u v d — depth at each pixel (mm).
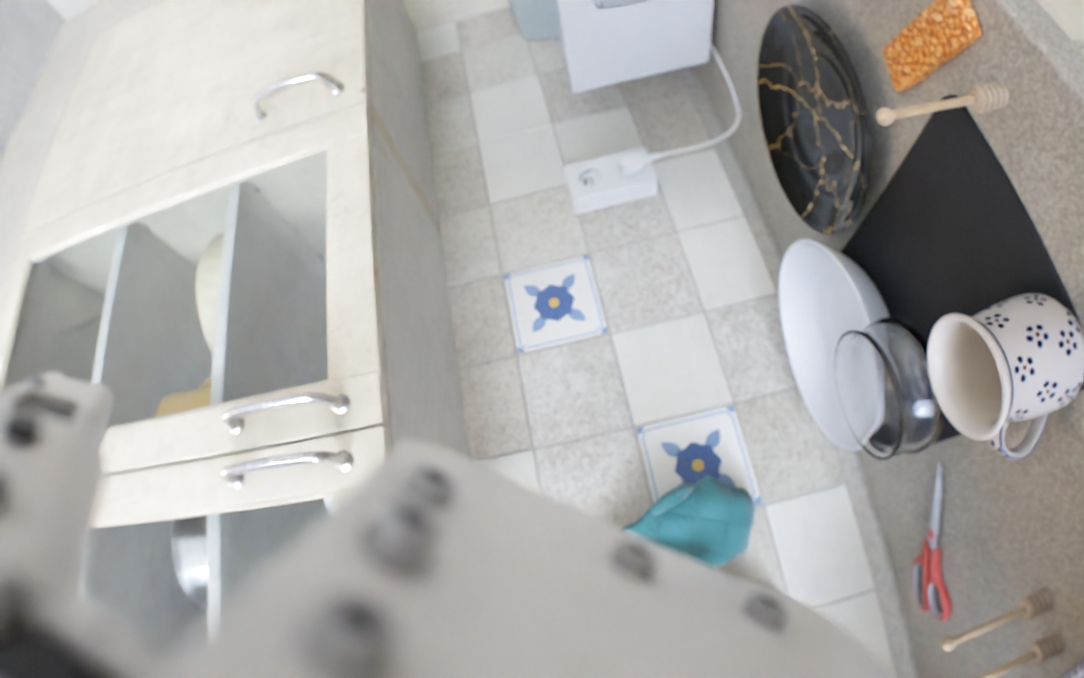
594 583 61
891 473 618
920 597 555
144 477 584
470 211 1046
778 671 54
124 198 801
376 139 753
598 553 71
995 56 313
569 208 999
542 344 904
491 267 985
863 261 594
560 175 1034
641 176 946
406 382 644
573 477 806
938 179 421
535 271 962
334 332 605
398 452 77
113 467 599
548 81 1143
